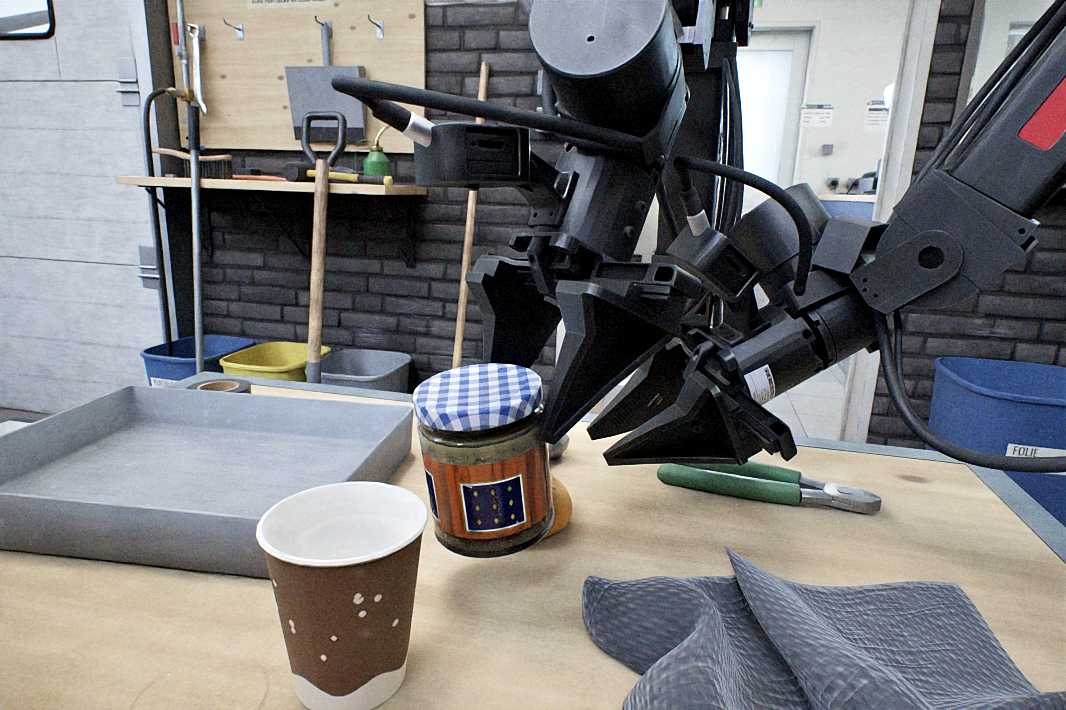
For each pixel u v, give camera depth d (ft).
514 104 6.386
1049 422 4.721
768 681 0.989
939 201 1.204
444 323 7.078
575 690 0.967
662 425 1.327
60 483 1.525
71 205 7.574
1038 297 5.742
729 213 1.833
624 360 1.080
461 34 6.343
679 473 1.632
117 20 6.899
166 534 1.201
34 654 1.001
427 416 1.032
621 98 0.972
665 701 0.819
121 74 7.020
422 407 1.038
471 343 7.063
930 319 5.965
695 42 1.122
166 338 6.936
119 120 7.171
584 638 1.080
